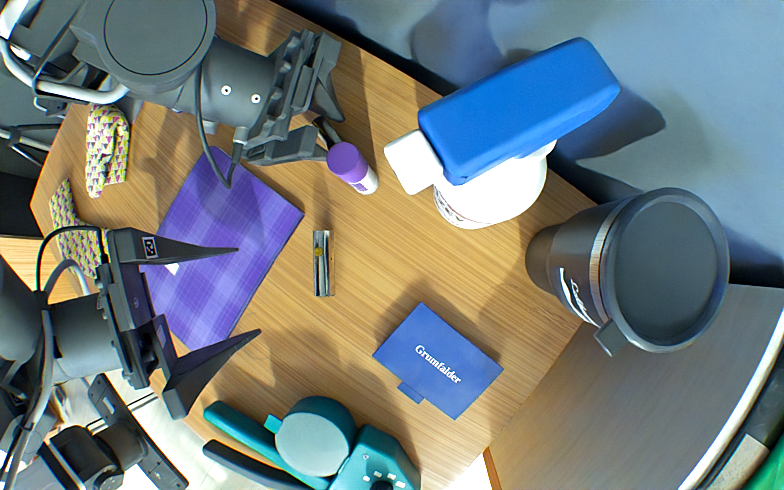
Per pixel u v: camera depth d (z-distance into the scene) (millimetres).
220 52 178
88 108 344
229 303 315
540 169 182
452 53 293
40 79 98
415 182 93
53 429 901
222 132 338
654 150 225
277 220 323
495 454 431
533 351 318
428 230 328
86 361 140
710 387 205
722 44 113
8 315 82
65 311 140
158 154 337
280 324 320
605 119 237
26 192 761
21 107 654
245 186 326
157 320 203
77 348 135
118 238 151
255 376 315
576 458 292
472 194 191
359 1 294
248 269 319
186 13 111
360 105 340
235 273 318
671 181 241
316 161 335
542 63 96
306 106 204
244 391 314
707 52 124
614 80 97
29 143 635
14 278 96
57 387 1023
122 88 126
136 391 1068
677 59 143
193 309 315
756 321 197
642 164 252
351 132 337
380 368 317
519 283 324
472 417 312
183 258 210
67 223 318
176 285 317
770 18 81
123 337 147
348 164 235
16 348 87
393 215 330
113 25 90
